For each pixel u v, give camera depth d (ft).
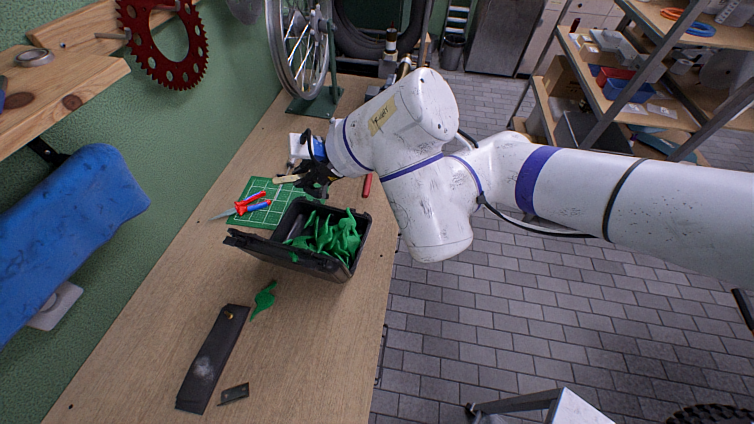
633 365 5.042
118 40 2.034
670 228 0.853
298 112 4.317
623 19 6.577
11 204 1.676
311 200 3.304
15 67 1.430
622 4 4.596
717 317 5.620
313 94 4.171
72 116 1.903
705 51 5.517
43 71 1.415
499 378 4.853
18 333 1.811
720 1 4.075
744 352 5.235
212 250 2.879
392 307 5.531
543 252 6.395
